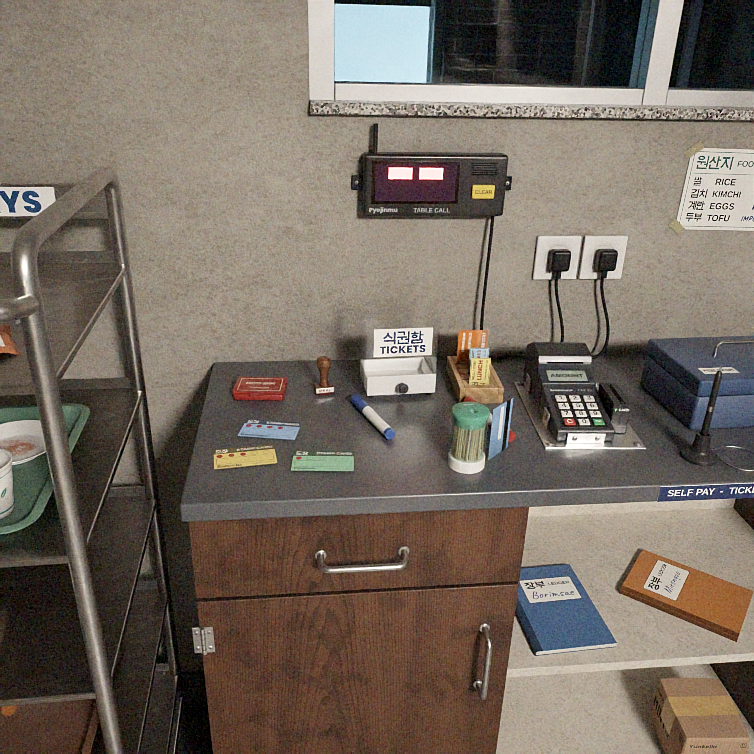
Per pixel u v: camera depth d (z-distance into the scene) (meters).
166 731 1.533
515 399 1.339
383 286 1.434
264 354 1.469
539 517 1.688
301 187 1.335
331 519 1.067
